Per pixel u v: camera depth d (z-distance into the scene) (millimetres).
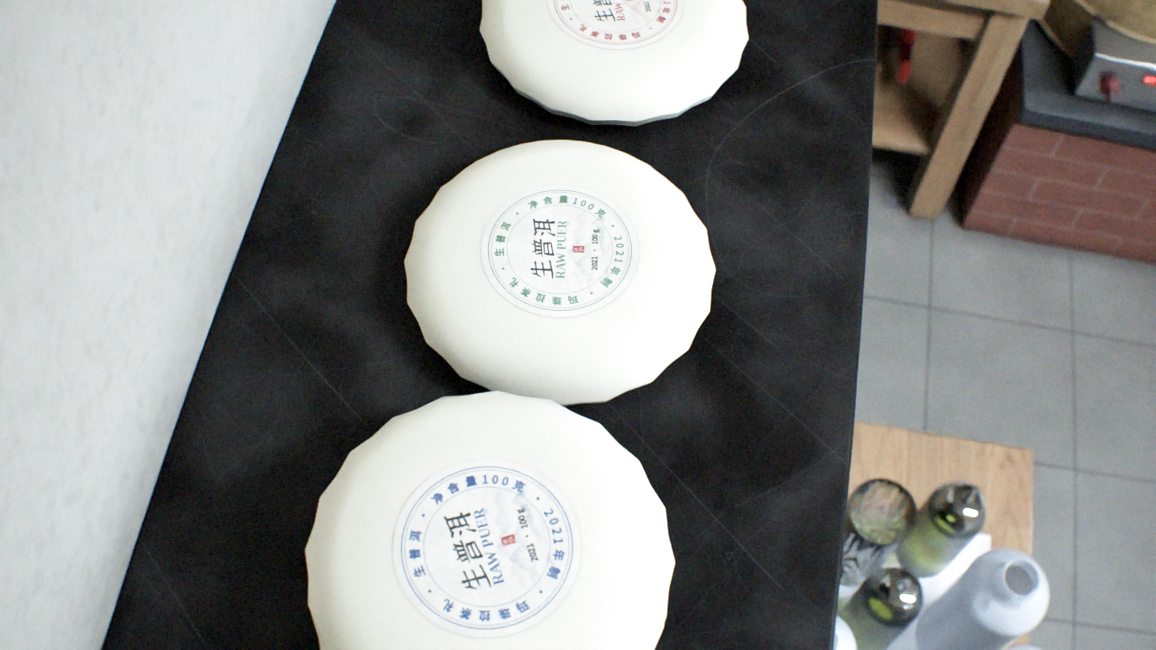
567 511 367
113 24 326
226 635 386
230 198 443
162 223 386
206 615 389
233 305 448
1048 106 2048
